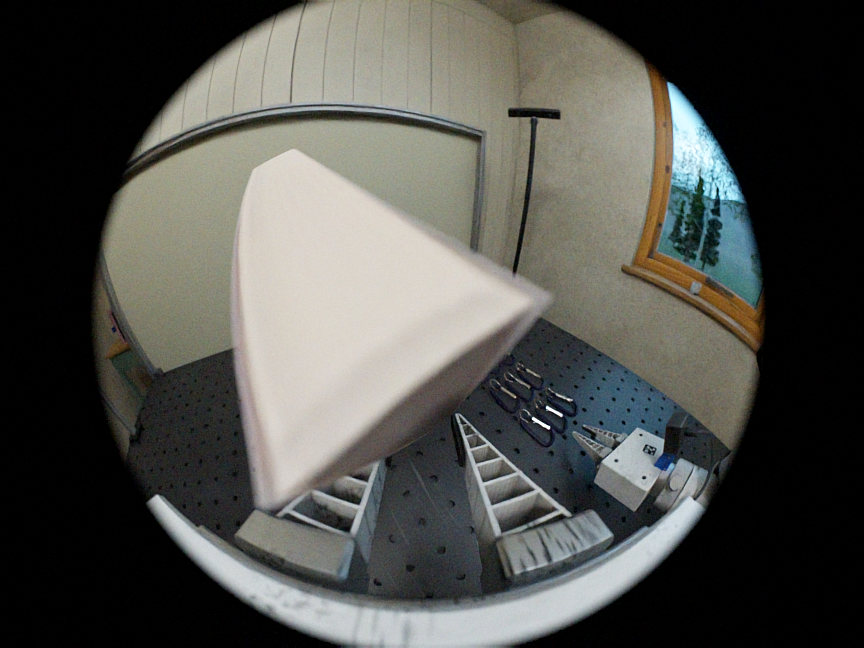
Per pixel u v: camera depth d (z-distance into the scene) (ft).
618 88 1.007
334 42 0.910
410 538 0.651
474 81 1.865
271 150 1.180
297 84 1.077
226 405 1.136
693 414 1.301
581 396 1.317
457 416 0.323
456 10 0.955
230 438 0.926
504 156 2.790
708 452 0.498
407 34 1.129
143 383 2.039
